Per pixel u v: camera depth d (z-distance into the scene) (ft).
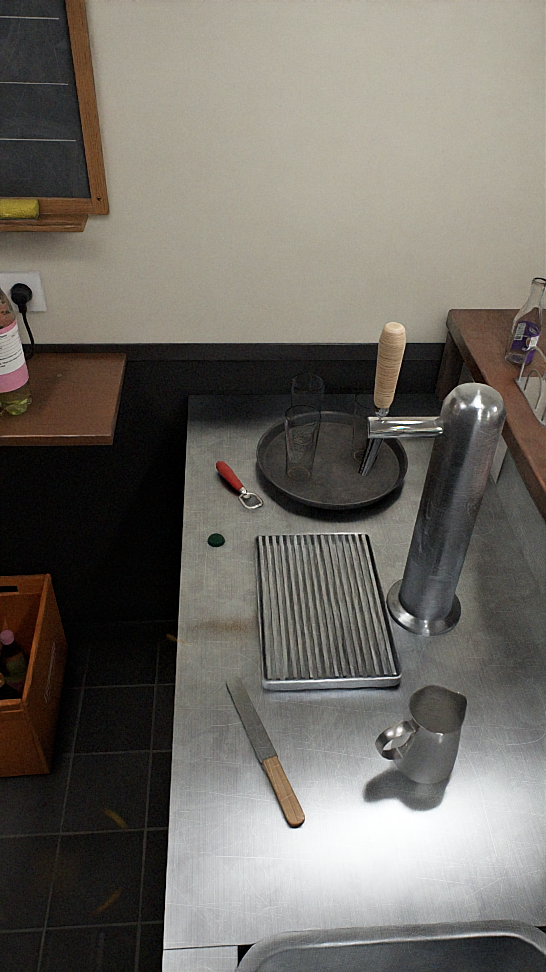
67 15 3.725
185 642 3.611
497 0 3.861
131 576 6.604
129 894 5.442
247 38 3.898
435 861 2.856
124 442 5.605
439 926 2.677
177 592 6.790
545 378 4.385
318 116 4.173
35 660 5.721
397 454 4.785
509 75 4.100
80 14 3.725
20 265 4.634
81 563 6.453
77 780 6.097
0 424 4.388
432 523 3.307
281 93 4.083
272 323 5.020
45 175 4.249
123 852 5.669
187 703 3.350
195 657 3.545
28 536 6.194
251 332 5.055
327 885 2.774
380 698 3.406
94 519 6.116
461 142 4.319
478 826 2.966
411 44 3.967
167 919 2.667
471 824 2.971
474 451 2.992
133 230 4.534
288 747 3.201
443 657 3.596
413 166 4.391
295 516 4.338
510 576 4.028
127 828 5.813
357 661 3.458
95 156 4.174
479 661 3.586
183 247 4.626
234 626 3.697
